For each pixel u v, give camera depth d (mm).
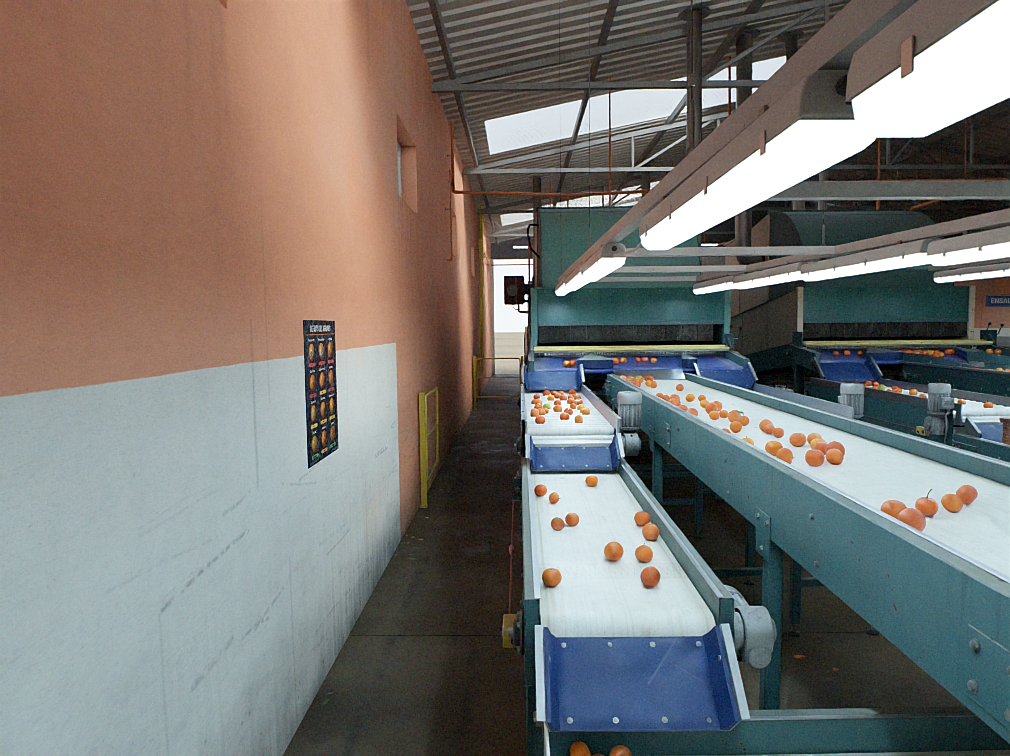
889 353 6796
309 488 3195
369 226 4547
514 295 8992
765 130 909
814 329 10546
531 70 7888
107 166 1630
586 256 3653
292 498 2954
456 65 7784
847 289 7457
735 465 2400
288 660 2869
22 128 1342
